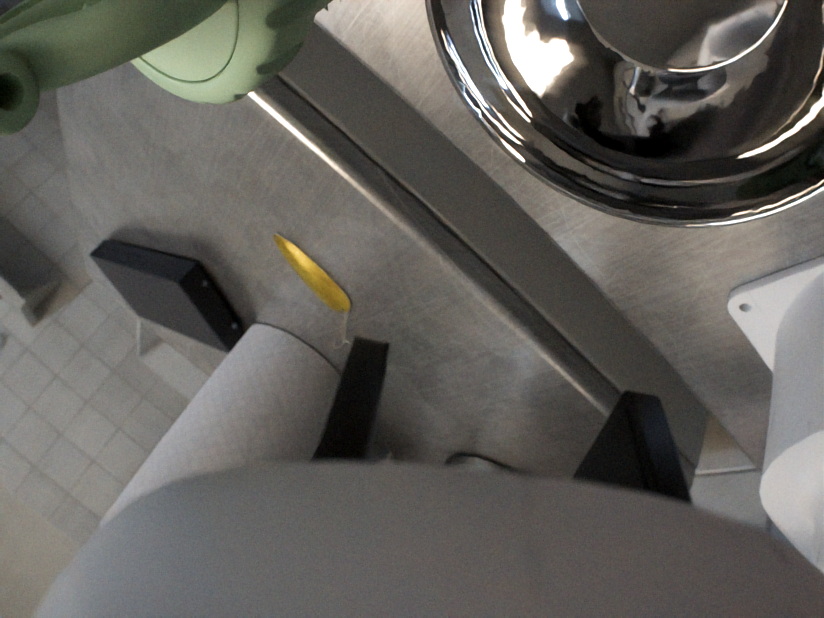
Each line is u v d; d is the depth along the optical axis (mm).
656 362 351
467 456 464
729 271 192
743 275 190
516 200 224
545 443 381
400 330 359
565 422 344
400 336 365
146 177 378
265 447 411
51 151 1835
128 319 1838
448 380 379
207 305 462
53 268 1734
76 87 329
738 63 132
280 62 95
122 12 60
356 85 286
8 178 1715
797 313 170
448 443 472
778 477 152
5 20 73
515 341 303
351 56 291
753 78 128
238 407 415
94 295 1793
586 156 149
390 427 514
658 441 52
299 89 265
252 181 311
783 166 116
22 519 1443
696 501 387
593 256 225
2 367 1546
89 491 1589
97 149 386
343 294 355
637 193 141
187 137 309
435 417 441
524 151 143
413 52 192
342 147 268
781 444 146
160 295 480
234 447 398
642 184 142
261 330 466
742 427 256
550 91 151
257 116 263
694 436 352
